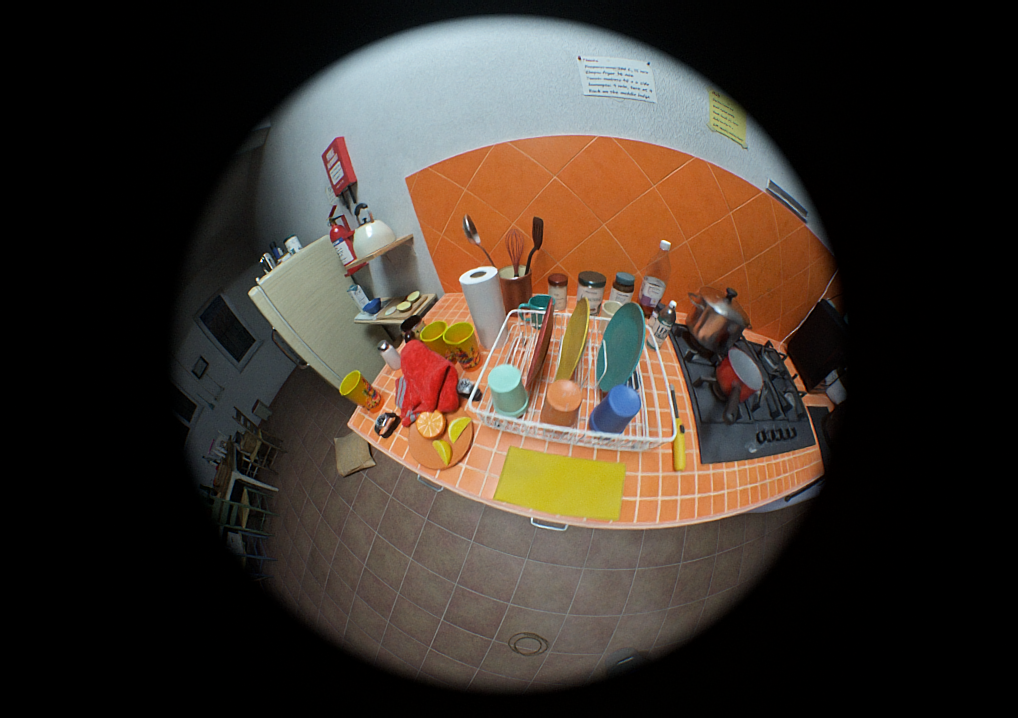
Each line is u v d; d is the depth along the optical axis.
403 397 0.430
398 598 0.415
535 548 0.717
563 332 0.565
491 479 0.317
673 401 0.335
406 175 0.437
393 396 0.488
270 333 1.720
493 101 0.212
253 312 1.298
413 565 0.631
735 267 0.305
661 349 0.458
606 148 0.262
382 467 1.145
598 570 0.537
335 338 0.856
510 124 0.273
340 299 0.846
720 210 0.220
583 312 0.357
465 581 0.578
